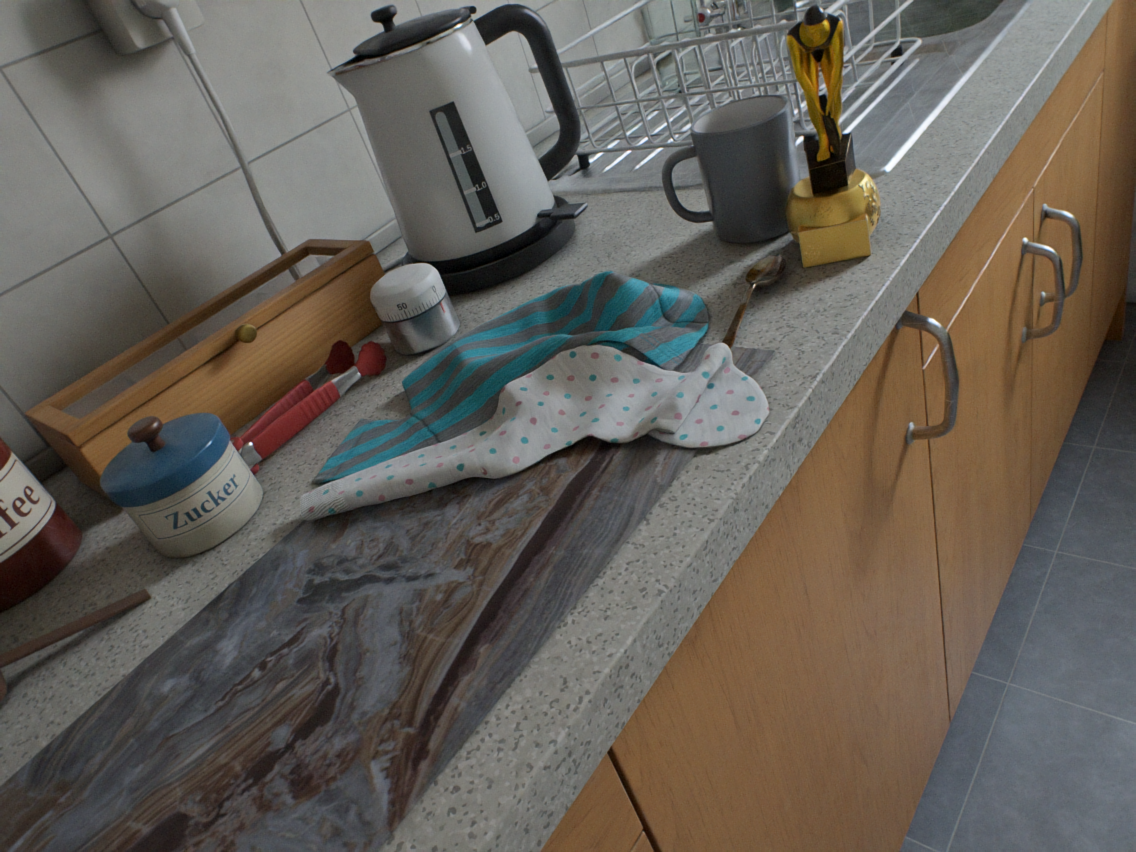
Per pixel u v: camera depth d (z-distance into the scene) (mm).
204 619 489
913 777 980
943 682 1023
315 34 867
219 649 462
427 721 375
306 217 891
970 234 825
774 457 467
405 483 517
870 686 798
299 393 667
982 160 685
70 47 699
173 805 381
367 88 706
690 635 505
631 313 581
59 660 504
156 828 373
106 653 495
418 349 695
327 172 902
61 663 501
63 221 715
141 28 701
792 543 603
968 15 1225
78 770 419
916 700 937
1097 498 1499
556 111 815
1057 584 1382
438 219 749
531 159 773
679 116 1047
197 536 544
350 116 913
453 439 558
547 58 782
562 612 404
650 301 593
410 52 681
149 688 453
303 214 888
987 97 774
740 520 446
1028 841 1087
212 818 368
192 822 370
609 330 583
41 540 577
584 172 980
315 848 339
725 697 556
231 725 411
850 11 1321
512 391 551
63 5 691
